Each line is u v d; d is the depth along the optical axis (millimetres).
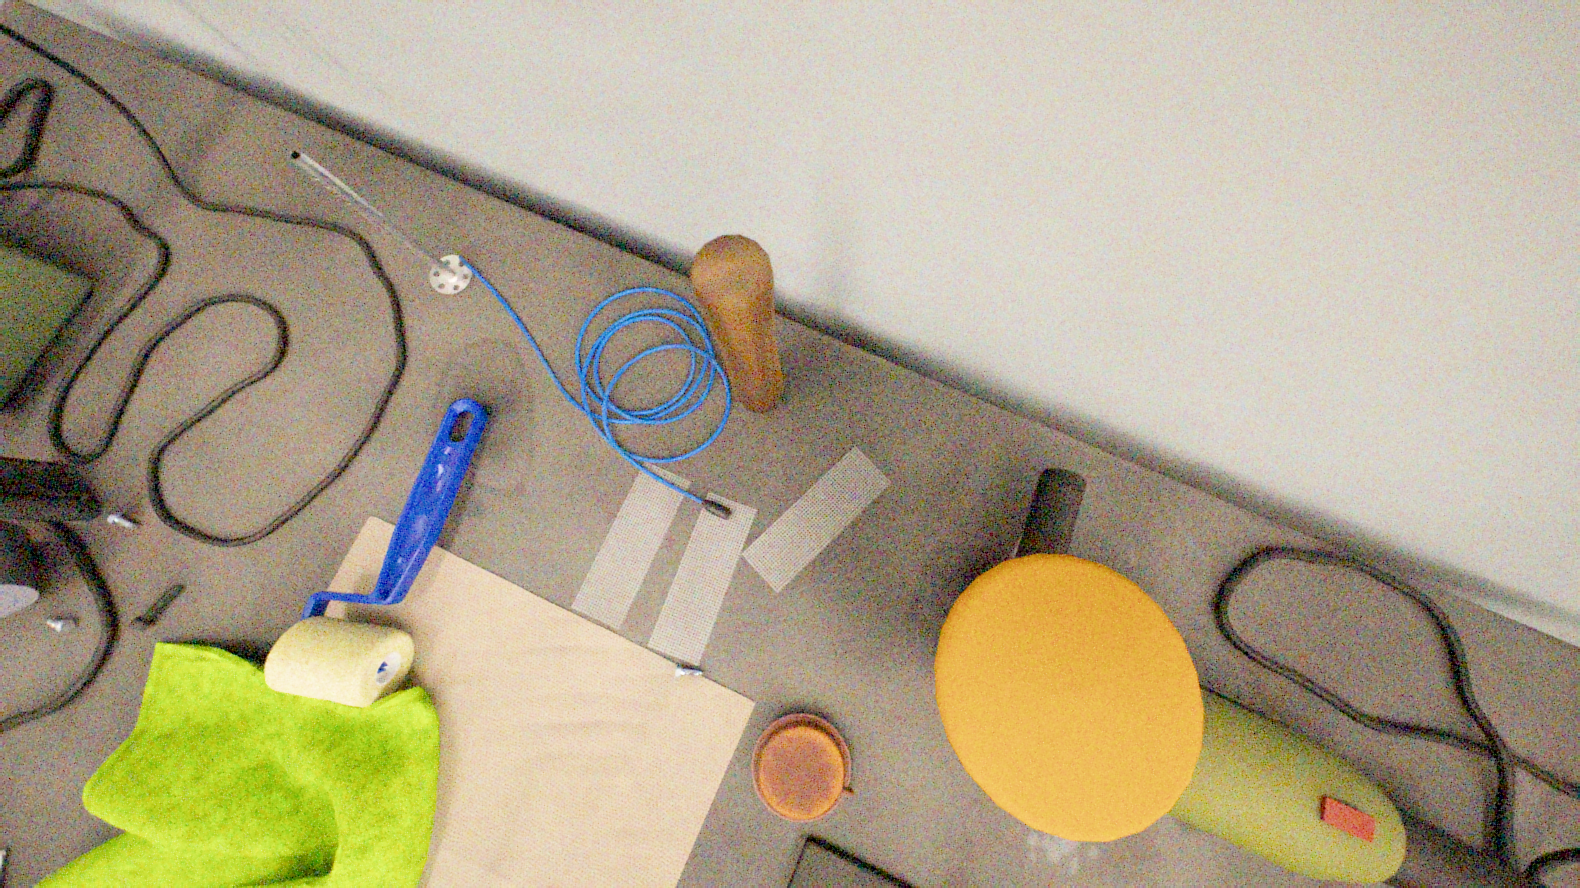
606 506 397
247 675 370
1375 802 291
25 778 366
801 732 348
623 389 414
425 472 386
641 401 412
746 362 285
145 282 430
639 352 419
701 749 364
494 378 416
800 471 400
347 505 399
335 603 385
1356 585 380
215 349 424
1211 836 351
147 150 459
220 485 403
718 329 243
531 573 388
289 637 337
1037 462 399
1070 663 260
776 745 347
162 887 337
